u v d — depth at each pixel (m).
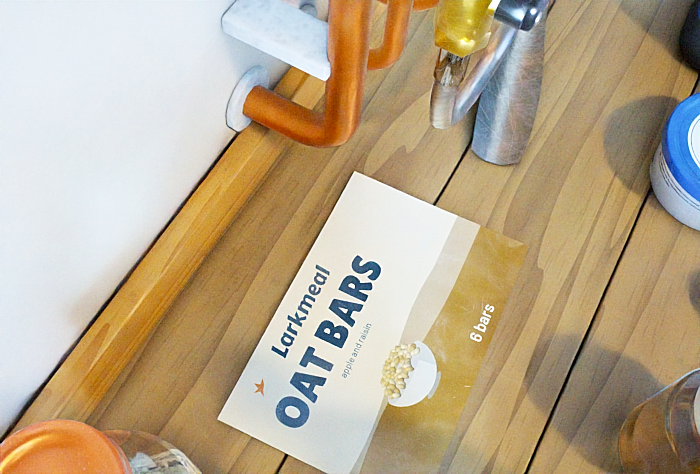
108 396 0.470
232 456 0.458
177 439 0.461
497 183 0.555
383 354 0.489
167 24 0.370
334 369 0.483
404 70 0.596
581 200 0.553
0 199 0.317
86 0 0.306
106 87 0.349
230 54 0.449
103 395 0.467
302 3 0.512
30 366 0.410
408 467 0.458
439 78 0.374
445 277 0.517
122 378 0.475
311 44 0.409
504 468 0.465
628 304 0.519
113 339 0.441
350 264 0.516
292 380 0.478
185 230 0.473
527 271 0.525
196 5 0.387
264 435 0.463
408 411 0.473
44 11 0.287
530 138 0.574
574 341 0.504
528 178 0.558
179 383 0.476
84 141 0.353
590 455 0.472
